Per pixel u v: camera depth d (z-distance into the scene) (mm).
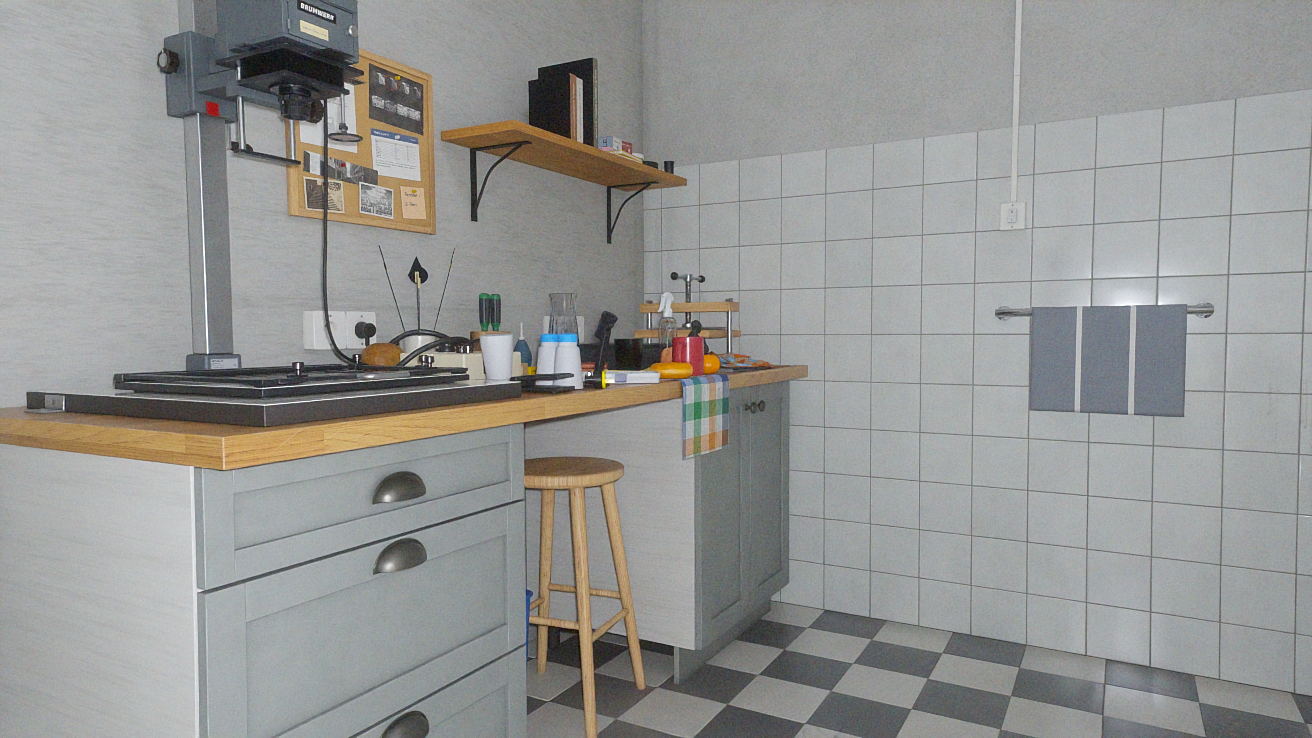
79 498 1107
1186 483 2256
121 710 1078
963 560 2544
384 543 1219
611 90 2839
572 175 2618
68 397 1242
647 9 2995
